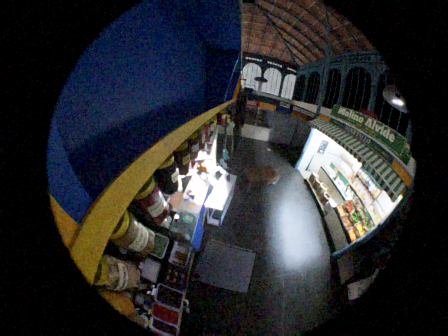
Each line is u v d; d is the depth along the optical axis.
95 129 0.124
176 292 0.571
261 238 2.119
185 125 0.302
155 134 0.245
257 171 3.479
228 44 0.565
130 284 0.102
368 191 1.851
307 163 4.513
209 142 2.159
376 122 0.854
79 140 0.079
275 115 6.082
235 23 0.274
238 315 0.639
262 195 3.241
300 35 3.119
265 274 1.403
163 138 0.207
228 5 0.127
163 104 0.413
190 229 1.364
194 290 1.022
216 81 0.868
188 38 0.336
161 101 0.391
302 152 4.217
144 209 0.314
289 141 6.941
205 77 0.826
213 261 0.940
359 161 1.272
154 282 0.565
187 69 0.496
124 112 0.215
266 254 1.789
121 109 0.199
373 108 1.539
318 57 4.131
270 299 0.903
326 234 2.013
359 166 2.661
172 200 2.655
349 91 2.806
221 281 0.742
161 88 0.356
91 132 0.113
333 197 2.614
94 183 0.083
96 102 0.101
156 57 0.235
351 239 1.160
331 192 2.764
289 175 4.242
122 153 0.159
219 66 0.777
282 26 3.144
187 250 1.159
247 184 3.345
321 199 2.851
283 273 1.373
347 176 3.208
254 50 7.297
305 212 2.741
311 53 4.185
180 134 0.283
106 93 0.122
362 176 2.309
